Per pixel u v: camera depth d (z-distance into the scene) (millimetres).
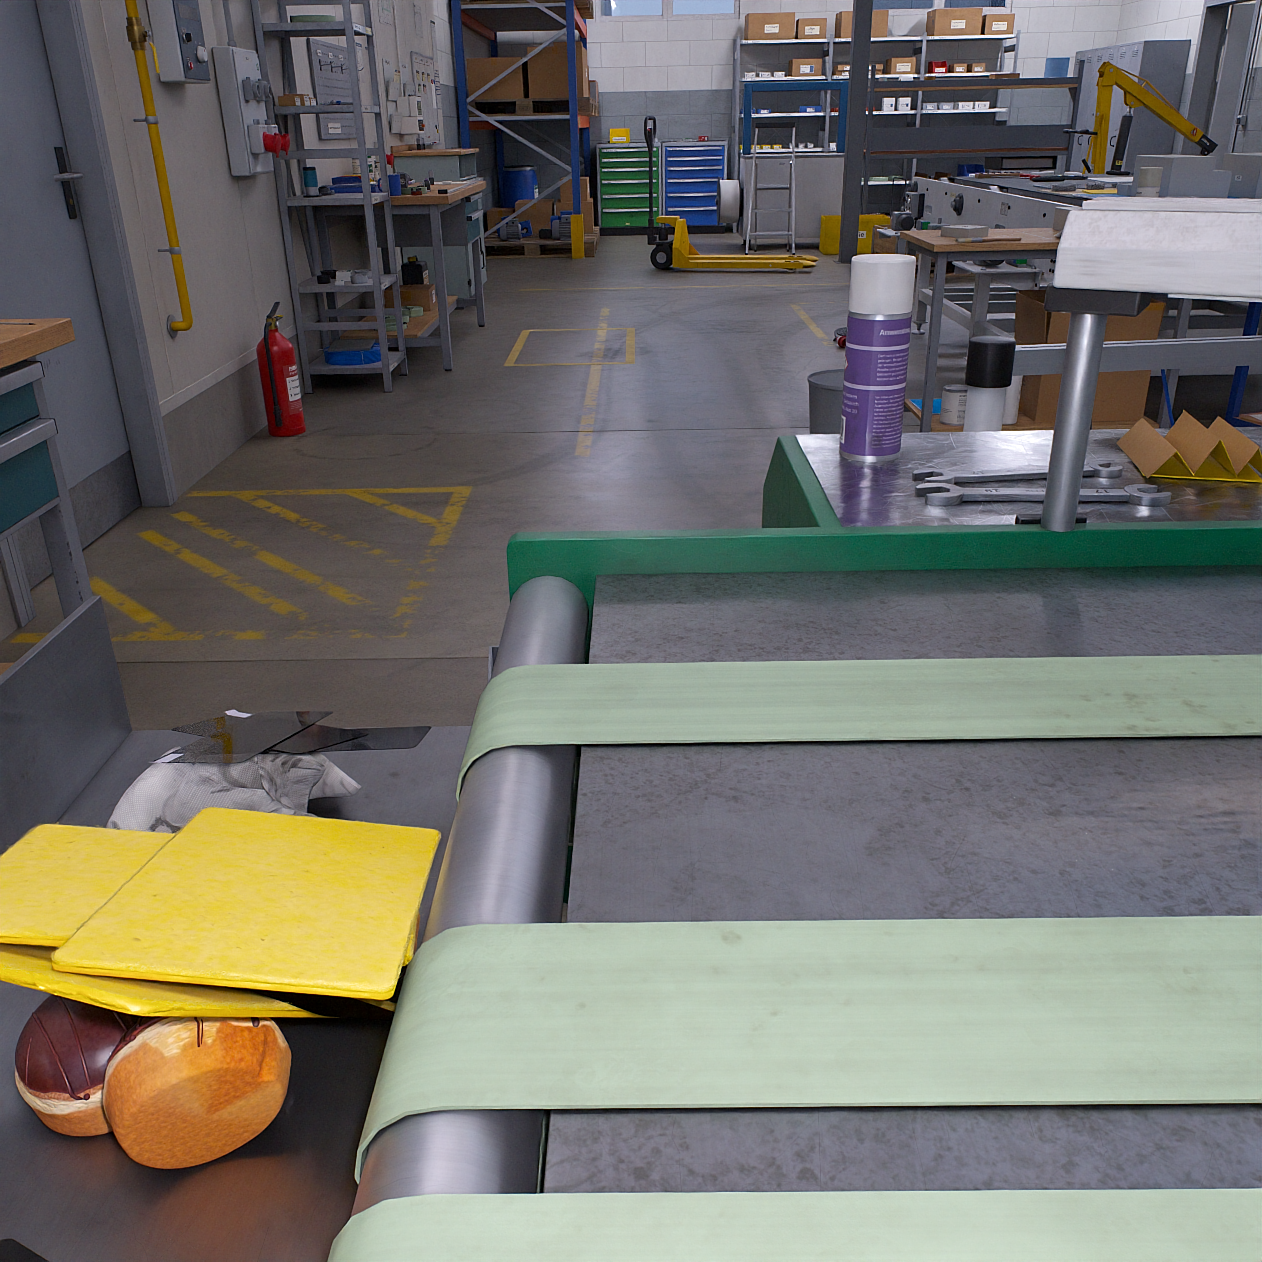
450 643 2717
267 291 4826
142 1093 525
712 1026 476
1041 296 3865
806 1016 480
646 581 952
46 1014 594
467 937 533
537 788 667
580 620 924
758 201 10759
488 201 12105
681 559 963
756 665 791
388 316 6012
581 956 518
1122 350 1755
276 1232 536
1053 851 591
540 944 526
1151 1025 472
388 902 597
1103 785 648
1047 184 5391
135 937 518
